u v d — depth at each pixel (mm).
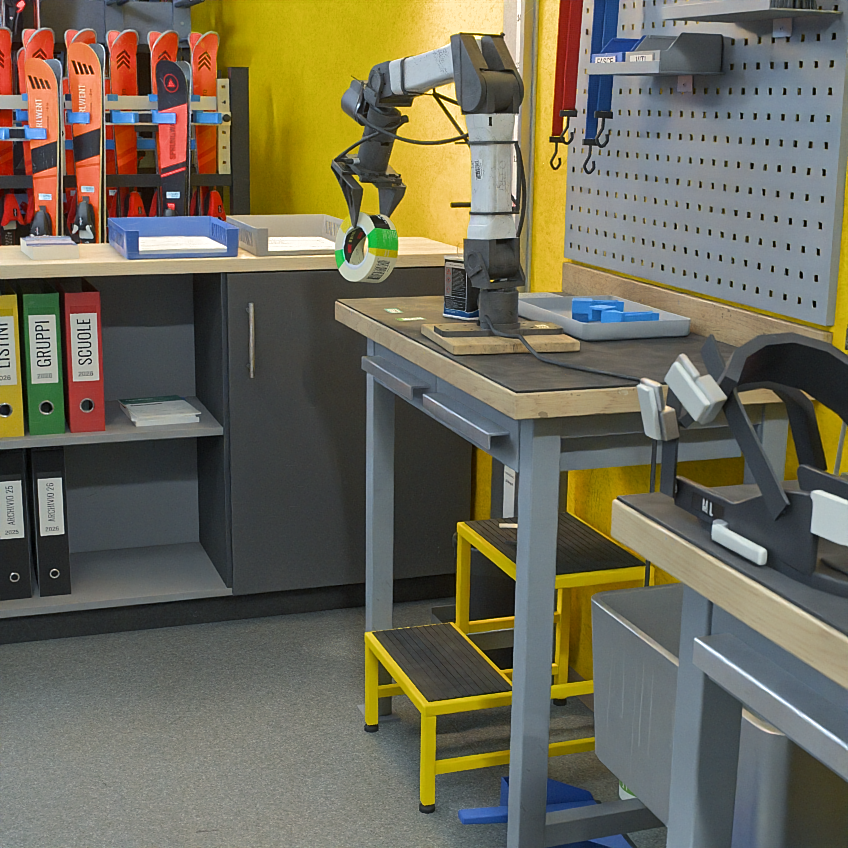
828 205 1950
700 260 2295
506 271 2181
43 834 2333
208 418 3255
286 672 3018
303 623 3303
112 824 2370
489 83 2102
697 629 1217
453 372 2059
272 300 3109
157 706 2838
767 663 1102
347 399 3221
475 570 2930
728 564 1071
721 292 2239
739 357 1083
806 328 2017
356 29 4117
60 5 5395
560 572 2424
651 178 2435
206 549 3493
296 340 3148
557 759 2632
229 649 3140
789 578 1034
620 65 2258
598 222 2644
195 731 2728
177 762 2599
